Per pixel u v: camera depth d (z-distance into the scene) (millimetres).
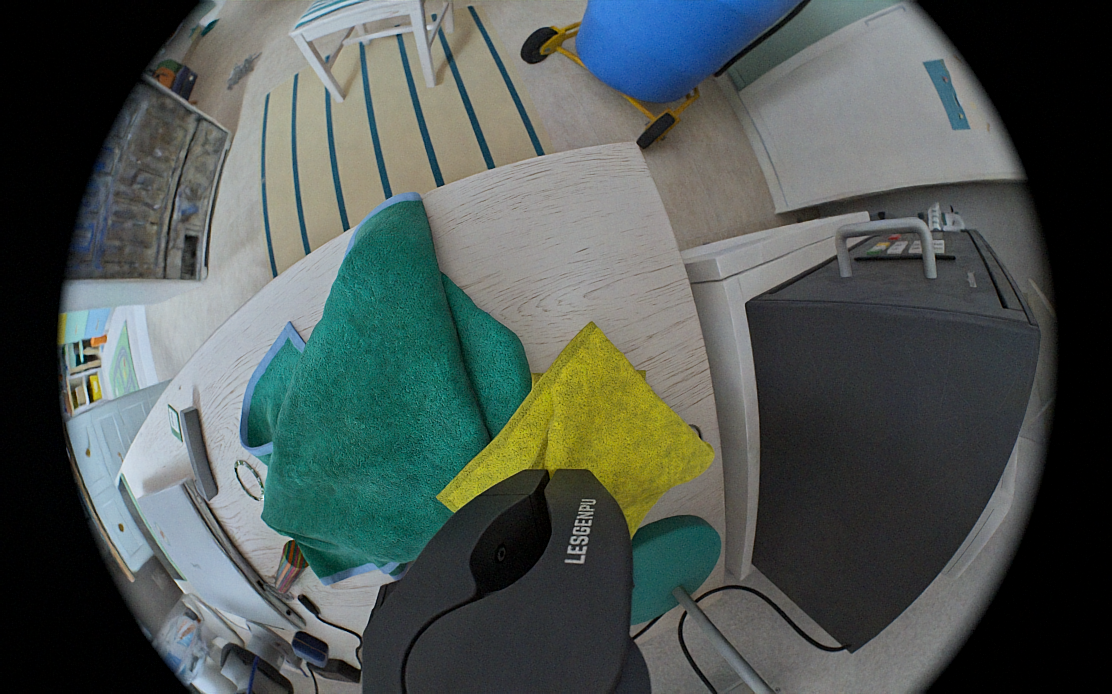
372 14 274
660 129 739
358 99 623
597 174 153
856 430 110
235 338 112
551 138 826
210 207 469
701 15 310
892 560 63
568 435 139
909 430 69
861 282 123
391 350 130
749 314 185
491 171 140
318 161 639
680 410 188
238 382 116
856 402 109
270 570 129
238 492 119
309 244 691
